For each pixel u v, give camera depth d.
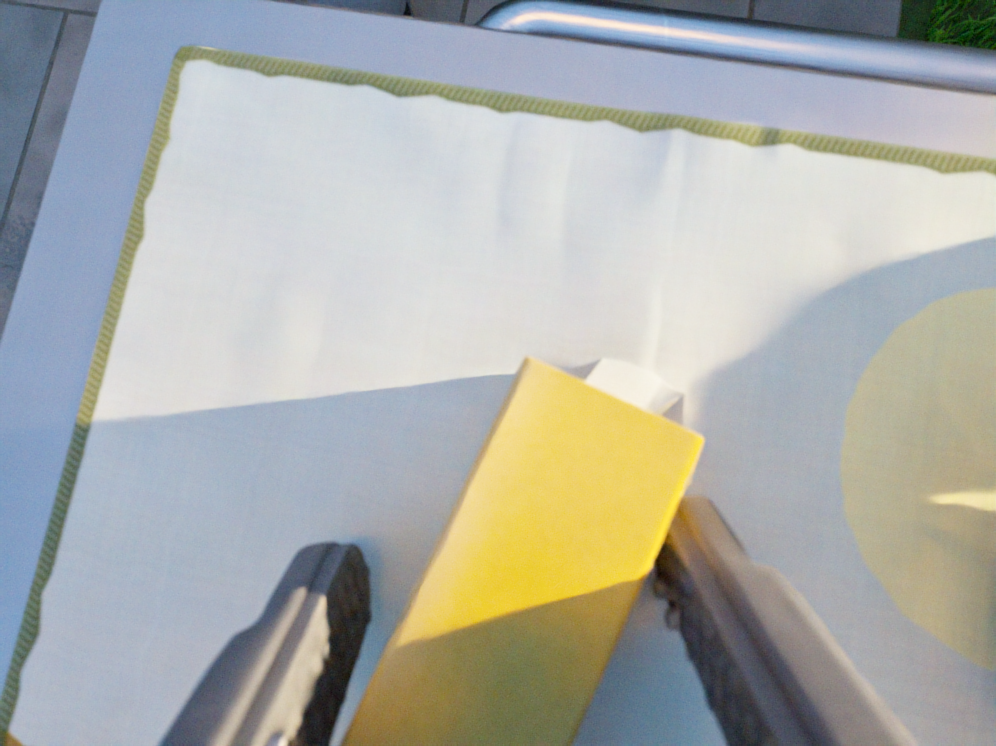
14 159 1.131
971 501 0.105
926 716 0.101
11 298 1.094
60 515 0.115
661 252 0.113
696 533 0.083
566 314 0.114
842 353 0.110
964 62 0.177
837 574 0.105
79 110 0.127
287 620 0.077
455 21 1.113
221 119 0.124
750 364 0.110
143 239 0.121
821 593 0.104
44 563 0.114
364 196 0.119
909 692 0.102
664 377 0.109
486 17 0.190
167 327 0.118
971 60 0.177
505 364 0.113
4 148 1.136
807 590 0.105
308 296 0.117
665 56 0.120
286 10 0.127
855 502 0.106
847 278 0.111
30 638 0.112
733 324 0.112
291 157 0.121
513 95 0.120
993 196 0.112
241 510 0.113
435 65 0.123
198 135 0.123
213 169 0.122
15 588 0.114
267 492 0.113
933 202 0.112
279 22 0.127
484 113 0.120
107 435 0.116
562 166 0.118
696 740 0.103
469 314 0.115
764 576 0.072
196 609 0.111
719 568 0.075
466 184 0.118
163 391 0.117
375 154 0.120
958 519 0.105
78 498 0.115
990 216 0.111
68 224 0.123
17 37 1.166
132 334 0.119
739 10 1.082
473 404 0.113
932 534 0.105
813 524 0.106
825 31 0.183
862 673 0.102
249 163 0.122
